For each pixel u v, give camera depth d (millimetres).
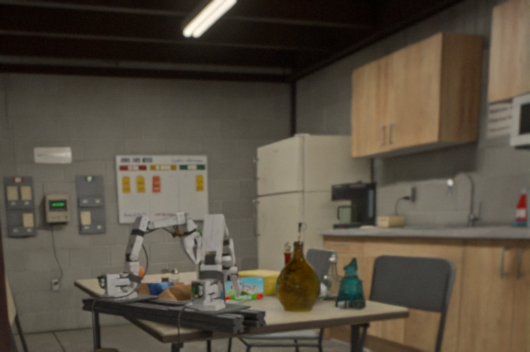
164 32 4615
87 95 5214
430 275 2016
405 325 3661
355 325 1732
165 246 5655
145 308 1583
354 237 4093
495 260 2967
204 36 4717
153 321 1567
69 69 5128
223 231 1523
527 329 2822
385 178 4564
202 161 5618
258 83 5686
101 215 5412
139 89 5346
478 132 3676
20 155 5119
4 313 1477
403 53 3807
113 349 2424
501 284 2944
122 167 5392
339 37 4952
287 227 4687
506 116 3464
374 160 4673
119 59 5133
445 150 3949
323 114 5305
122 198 5437
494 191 3598
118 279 1721
